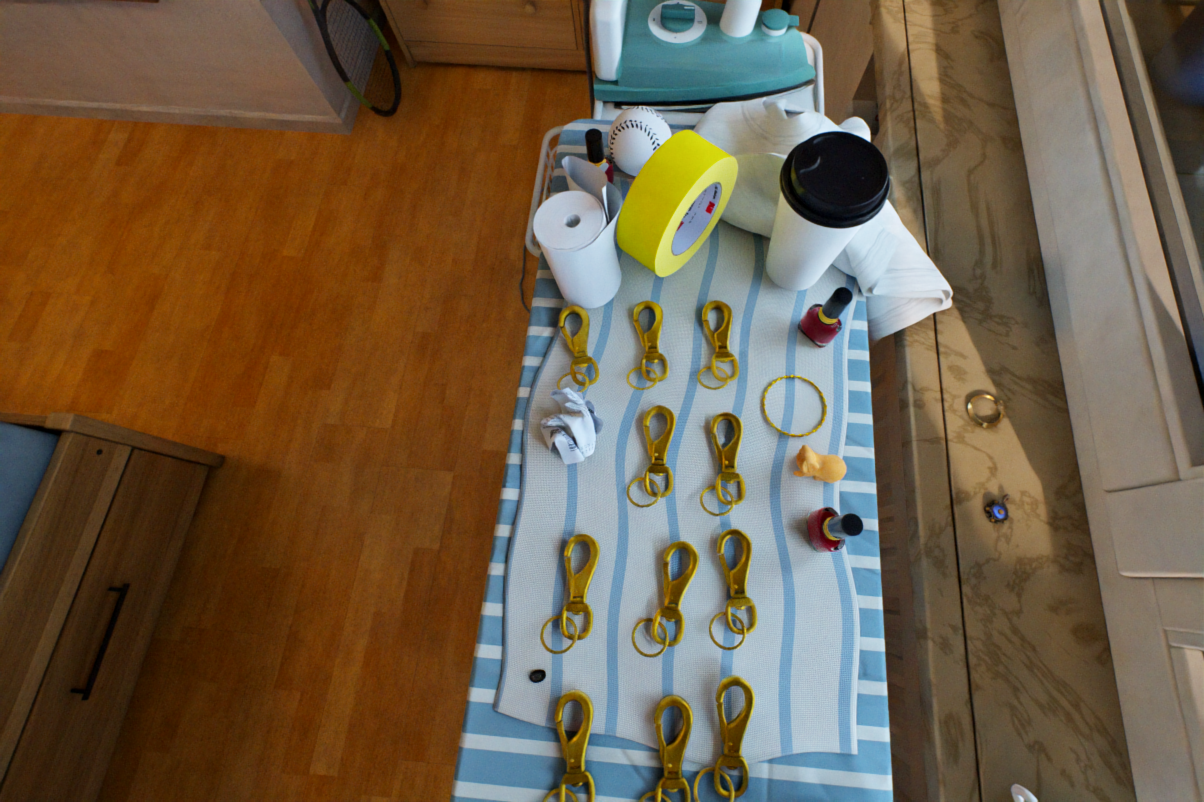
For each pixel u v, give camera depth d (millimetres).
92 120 1785
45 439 1031
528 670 464
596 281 524
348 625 1289
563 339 561
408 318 1546
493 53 1776
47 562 1020
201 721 1227
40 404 1472
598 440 528
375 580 1321
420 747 1208
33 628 1005
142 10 1411
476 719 453
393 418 1452
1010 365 581
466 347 1516
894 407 720
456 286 1578
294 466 1412
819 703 454
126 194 1690
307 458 1419
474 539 1350
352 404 1465
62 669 1062
